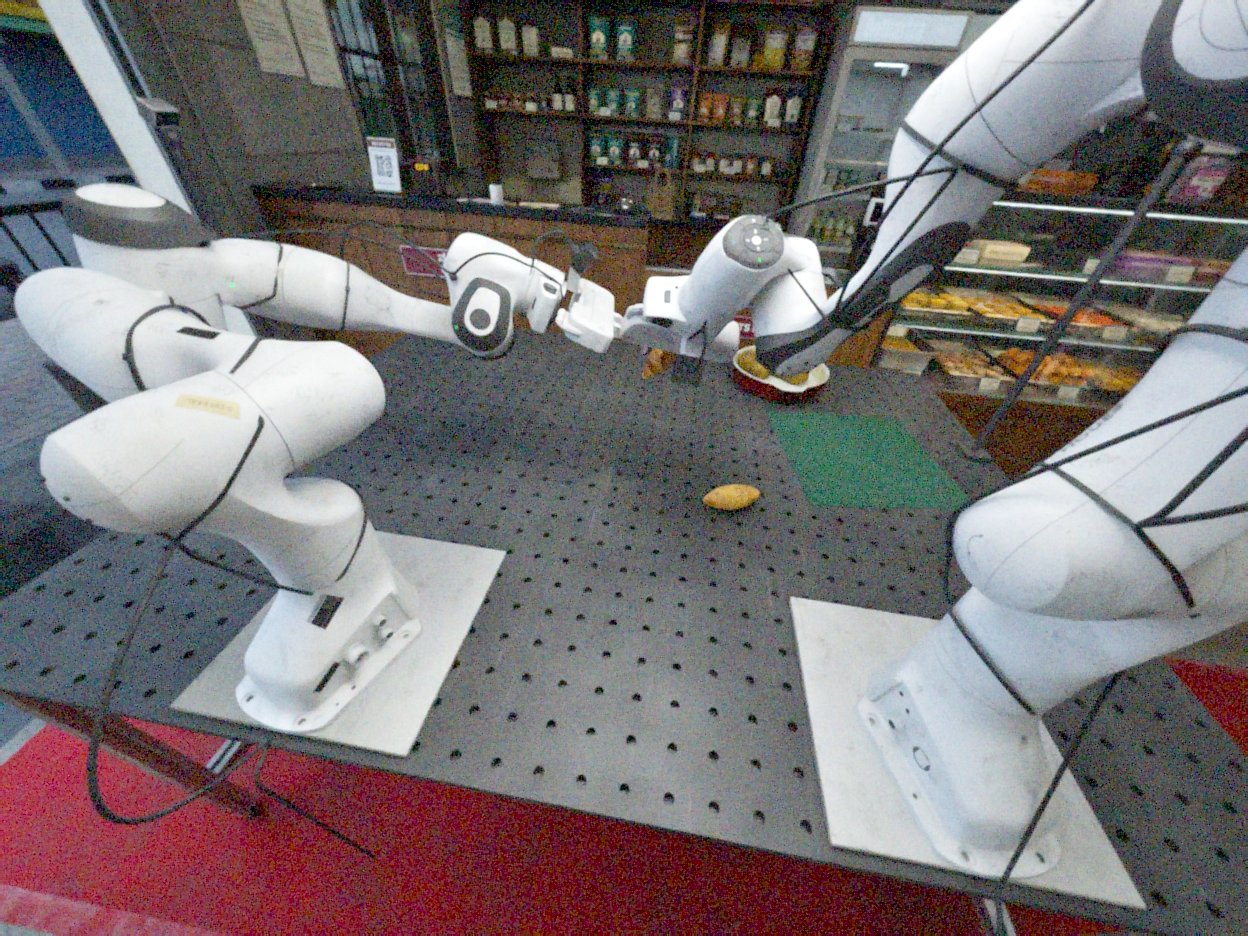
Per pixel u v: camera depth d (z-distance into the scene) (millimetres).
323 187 1562
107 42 1150
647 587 693
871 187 369
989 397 1681
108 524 324
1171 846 471
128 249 472
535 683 565
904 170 378
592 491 868
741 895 975
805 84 2893
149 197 483
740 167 3050
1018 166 340
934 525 843
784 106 2889
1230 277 258
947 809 447
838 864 440
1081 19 271
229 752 959
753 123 2902
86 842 986
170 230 489
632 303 1635
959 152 342
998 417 973
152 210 476
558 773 488
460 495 838
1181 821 484
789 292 530
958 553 358
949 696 452
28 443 2095
